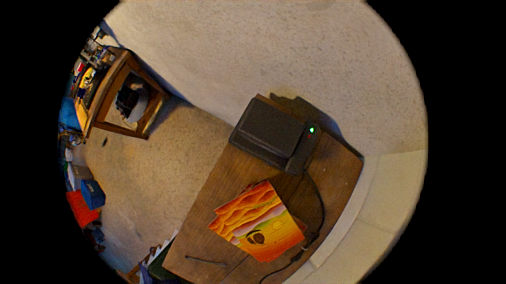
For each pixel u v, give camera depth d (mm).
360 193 322
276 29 186
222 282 312
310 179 348
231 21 207
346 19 90
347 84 205
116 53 531
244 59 321
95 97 493
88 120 476
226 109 883
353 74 173
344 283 113
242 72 388
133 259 1085
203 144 1319
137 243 1150
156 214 1226
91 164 1257
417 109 79
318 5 97
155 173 1280
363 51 117
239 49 290
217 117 1320
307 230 342
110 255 1006
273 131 272
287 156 269
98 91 498
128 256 1084
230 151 368
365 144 327
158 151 1306
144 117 1153
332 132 412
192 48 365
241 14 180
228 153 367
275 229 287
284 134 272
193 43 335
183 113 1351
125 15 195
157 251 526
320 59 197
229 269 323
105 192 1221
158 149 1308
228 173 361
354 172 363
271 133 272
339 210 349
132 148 1304
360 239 203
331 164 366
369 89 170
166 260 319
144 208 1228
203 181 1281
